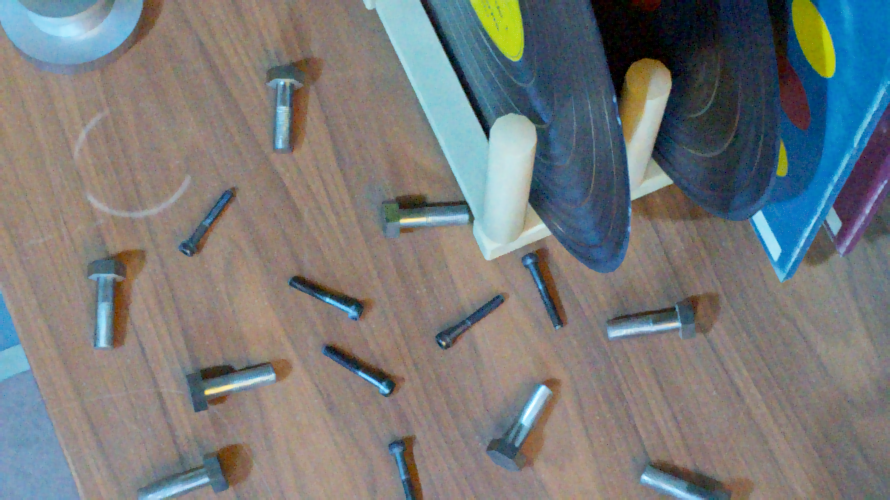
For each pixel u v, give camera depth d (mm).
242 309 962
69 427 943
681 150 911
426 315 961
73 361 954
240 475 935
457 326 953
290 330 959
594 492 933
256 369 942
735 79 798
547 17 780
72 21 971
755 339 957
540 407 936
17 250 972
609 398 948
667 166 944
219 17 1014
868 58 738
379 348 956
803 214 878
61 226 976
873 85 743
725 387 949
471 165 976
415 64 994
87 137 992
